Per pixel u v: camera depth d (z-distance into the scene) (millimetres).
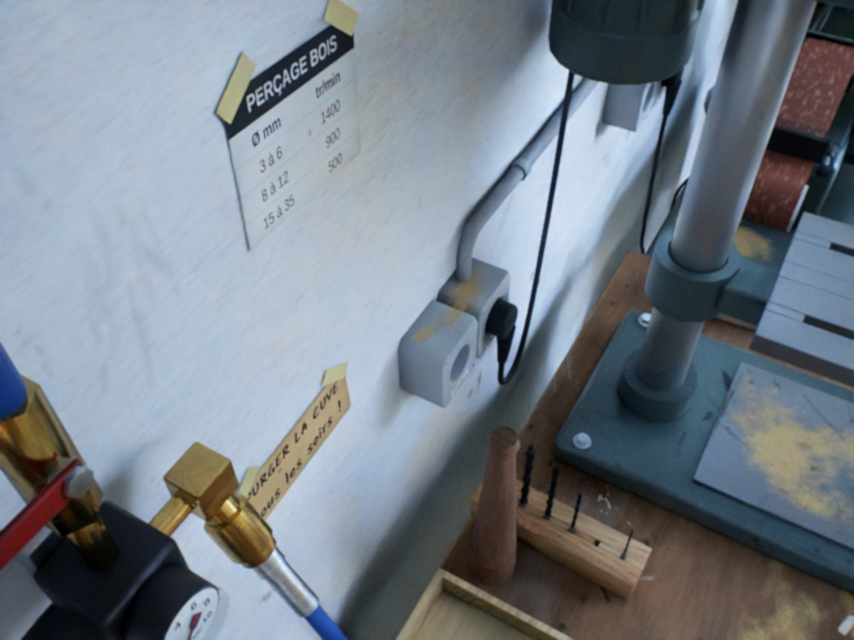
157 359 443
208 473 430
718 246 795
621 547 871
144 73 361
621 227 1514
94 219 367
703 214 771
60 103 328
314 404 633
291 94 461
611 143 1197
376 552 916
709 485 916
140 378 436
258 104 438
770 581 879
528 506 907
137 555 389
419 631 844
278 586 475
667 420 980
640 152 1413
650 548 869
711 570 889
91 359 398
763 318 754
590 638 841
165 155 391
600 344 1115
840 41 1545
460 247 768
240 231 467
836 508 893
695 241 796
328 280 582
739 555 900
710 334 1124
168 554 393
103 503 409
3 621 411
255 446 577
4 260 332
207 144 415
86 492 343
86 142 347
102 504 409
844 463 932
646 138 1415
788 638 837
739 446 951
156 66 366
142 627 374
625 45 666
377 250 635
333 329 618
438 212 715
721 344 1065
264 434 582
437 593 862
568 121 963
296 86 462
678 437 967
